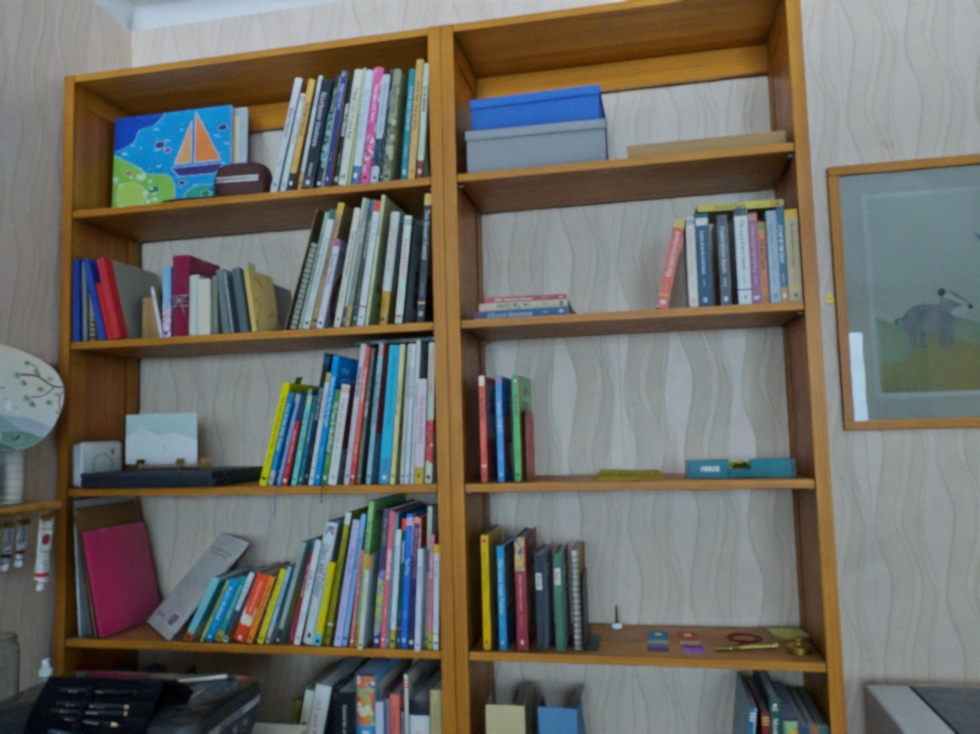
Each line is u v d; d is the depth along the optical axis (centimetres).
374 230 181.7
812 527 164.5
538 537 196.6
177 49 229.1
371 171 184.1
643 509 191.9
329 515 208.4
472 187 182.3
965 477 177.9
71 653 191.6
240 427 215.7
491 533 176.5
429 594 172.6
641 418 193.7
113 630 192.2
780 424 186.9
